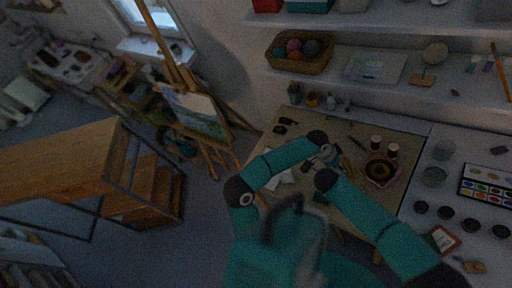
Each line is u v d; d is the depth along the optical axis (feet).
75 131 6.350
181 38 6.704
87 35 9.520
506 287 3.126
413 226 3.698
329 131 4.888
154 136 10.265
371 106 4.839
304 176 4.585
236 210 2.312
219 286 6.546
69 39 10.982
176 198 8.095
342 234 6.219
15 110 13.571
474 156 3.911
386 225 1.677
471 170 3.794
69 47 10.890
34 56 11.519
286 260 0.907
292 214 1.324
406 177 4.047
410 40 3.494
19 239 8.684
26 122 13.835
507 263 3.226
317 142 2.506
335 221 4.042
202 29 5.588
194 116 5.403
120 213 6.838
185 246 7.396
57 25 10.326
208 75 7.131
